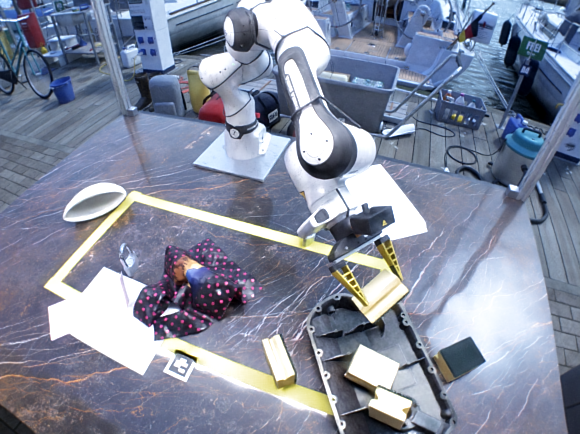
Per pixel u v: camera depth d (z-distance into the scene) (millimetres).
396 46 4939
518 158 2096
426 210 1034
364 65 2365
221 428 581
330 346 692
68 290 791
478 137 2859
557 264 1775
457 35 3824
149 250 900
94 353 674
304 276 847
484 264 875
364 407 577
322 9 5138
